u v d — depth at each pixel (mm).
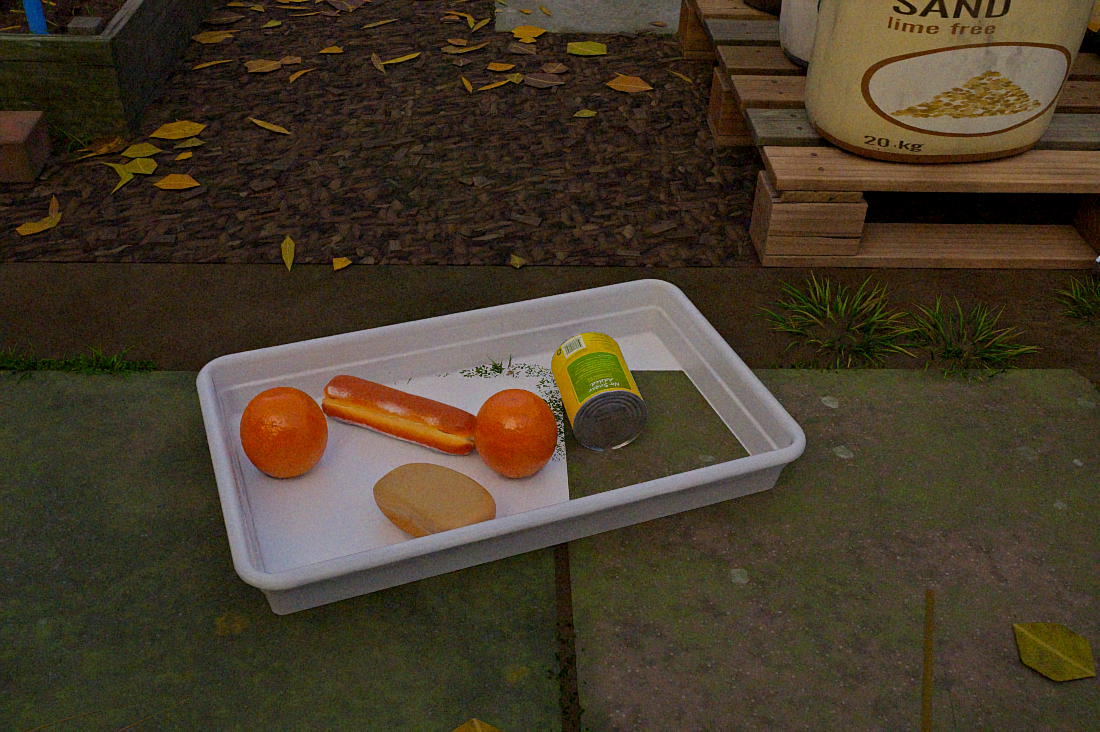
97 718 822
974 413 1160
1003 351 1233
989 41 1246
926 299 1343
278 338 1227
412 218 1455
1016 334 1261
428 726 827
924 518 1028
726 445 1103
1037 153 1396
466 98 1781
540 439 1009
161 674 856
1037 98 1318
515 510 1017
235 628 895
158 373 1164
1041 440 1127
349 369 1137
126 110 1601
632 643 897
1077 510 1045
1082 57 1684
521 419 1001
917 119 1298
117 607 908
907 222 1497
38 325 1230
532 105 1768
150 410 1114
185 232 1403
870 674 880
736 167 1614
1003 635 918
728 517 1019
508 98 1787
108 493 1016
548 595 936
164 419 1104
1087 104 1534
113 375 1159
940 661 893
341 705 839
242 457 1062
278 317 1260
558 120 1725
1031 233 1451
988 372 1220
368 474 1049
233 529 899
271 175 1539
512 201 1503
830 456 1095
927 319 1307
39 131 1518
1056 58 1294
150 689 844
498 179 1555
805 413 1149
